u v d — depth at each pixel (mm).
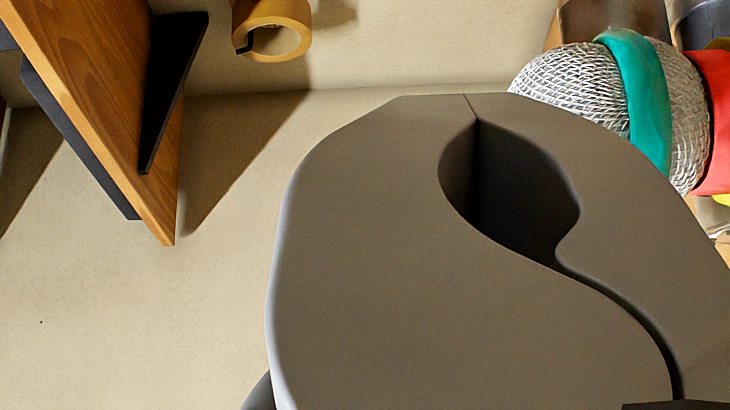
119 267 1227
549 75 254
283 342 93
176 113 1256
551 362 88
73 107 811
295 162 1294
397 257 107
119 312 1198
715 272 101
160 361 1168
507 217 152
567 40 457
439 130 145
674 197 117
